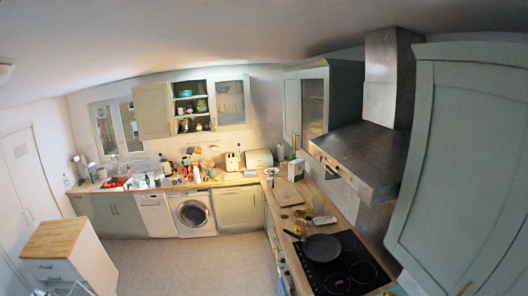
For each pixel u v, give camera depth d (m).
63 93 1.770
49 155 1.747
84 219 1.502
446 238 0.409
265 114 2.826
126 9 0.395
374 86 0.845
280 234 1.505
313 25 0.795
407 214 0.584
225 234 2.753
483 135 0.299
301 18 0.699
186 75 2.457
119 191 2.159
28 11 0.153
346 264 1.147
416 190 0.552
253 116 2.805
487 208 0.282
